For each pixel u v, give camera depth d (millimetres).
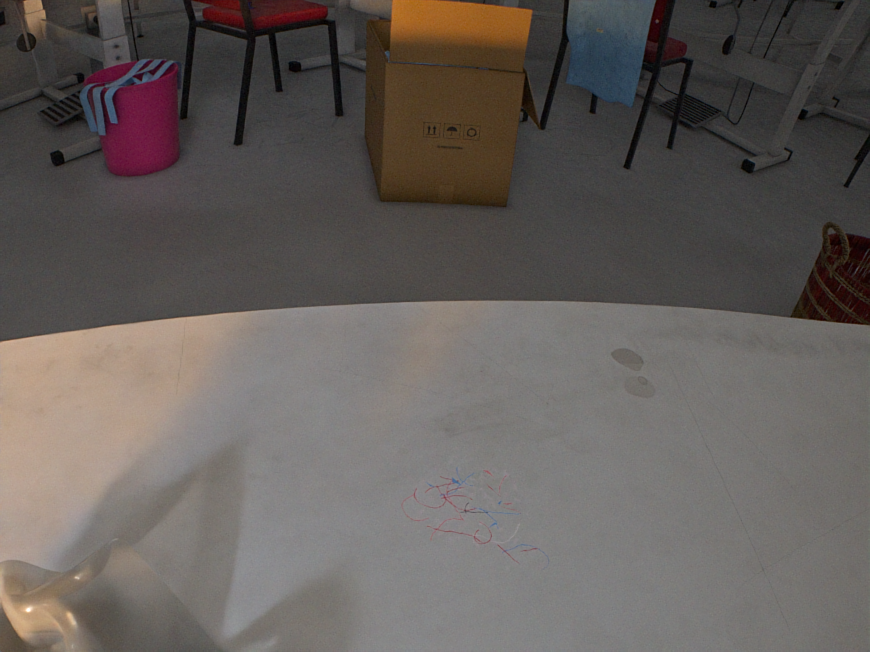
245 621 347
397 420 420
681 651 329
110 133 2114
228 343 464
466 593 353
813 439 415
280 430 418
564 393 434
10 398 443
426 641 338
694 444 409
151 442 415
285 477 397
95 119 2111
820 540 365
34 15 2600
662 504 382
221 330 472
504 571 359
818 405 435
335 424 419
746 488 389
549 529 374
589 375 444
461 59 1672
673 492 387
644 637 335
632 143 2264
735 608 342
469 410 425
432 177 2013
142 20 3095
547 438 411
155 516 384
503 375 443
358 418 422
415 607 349
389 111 1829
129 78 2064
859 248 1546
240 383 441
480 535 372
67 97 2691
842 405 437
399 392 434
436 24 1577
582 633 338
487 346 459
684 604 345
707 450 407
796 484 391
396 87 1762
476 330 469
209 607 352
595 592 351
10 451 415
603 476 394
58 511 388
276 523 379
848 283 1391
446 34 1603
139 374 450
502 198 2062
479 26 1571
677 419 422
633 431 415
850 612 336
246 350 460
